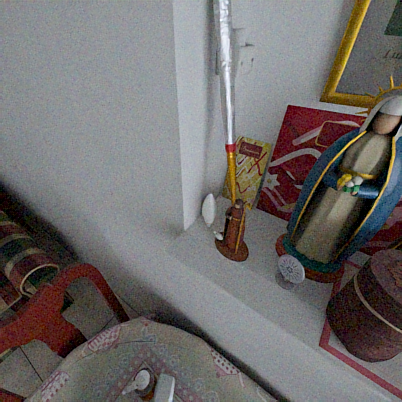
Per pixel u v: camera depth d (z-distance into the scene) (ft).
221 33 0.887
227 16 0.863
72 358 2.298
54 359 4.336
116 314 3.080
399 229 1.271
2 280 4.126
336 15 1.015
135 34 0.943
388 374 0.955
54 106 1.764
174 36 0.842
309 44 1.124
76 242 4.530
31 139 2.576
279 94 1.323
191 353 2.328
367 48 0.994
